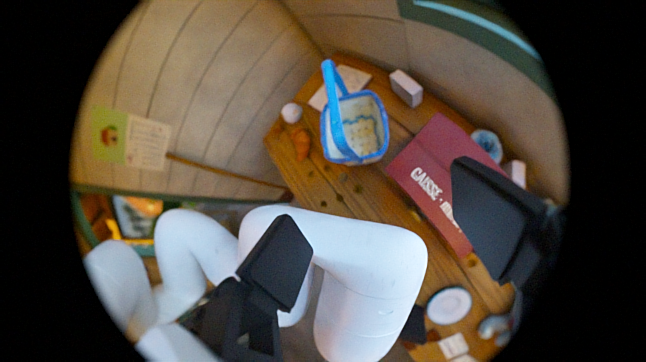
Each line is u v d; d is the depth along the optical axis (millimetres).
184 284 143
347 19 286
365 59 440
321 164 489
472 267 212
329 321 91
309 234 107
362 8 215
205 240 170
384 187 373
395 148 368
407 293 76
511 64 69
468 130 261
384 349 72
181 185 705
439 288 246
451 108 288
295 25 465
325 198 464
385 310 75
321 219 130
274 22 414
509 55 63
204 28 289
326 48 563
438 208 202
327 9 285
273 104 746
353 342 74
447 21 107
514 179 151
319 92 523
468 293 190
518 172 145
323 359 1123
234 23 339
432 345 196
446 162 202
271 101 725
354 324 78
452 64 183
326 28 395
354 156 272
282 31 470
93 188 238
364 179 405
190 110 489
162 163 535
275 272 51
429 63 236
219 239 183
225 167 853
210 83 468
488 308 148
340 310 87
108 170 298
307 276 132
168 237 140
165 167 562
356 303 81
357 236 103
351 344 74
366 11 218
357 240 99
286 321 115
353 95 338
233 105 614
